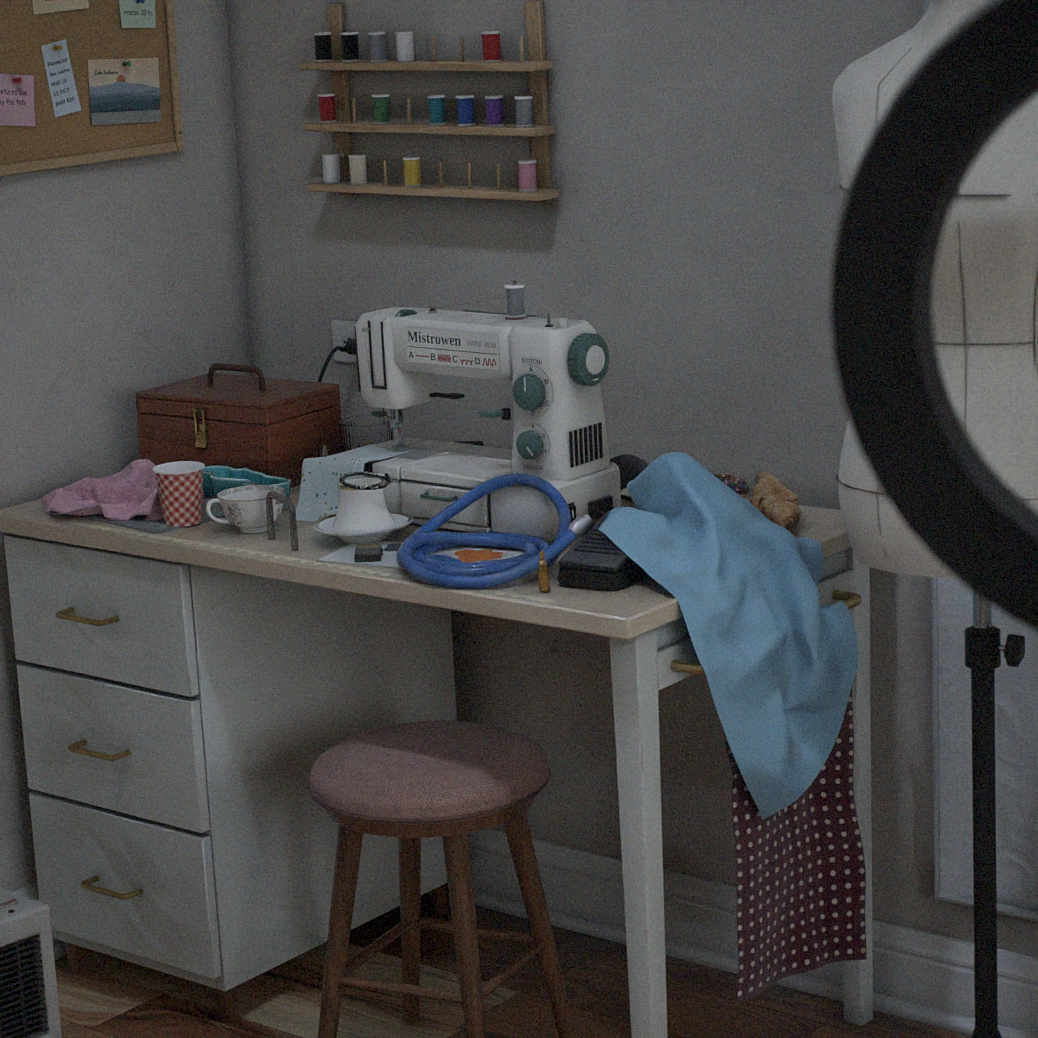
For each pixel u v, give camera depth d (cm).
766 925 347.6
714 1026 380.7
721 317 378.4
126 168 414.5
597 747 410.6
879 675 374.1
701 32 370.2
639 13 376.2
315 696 395.1
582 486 359.8
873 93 305.3
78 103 403.6
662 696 400.2
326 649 395.9
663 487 344.9
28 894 413.9
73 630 388.2
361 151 415.5
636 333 388.7
